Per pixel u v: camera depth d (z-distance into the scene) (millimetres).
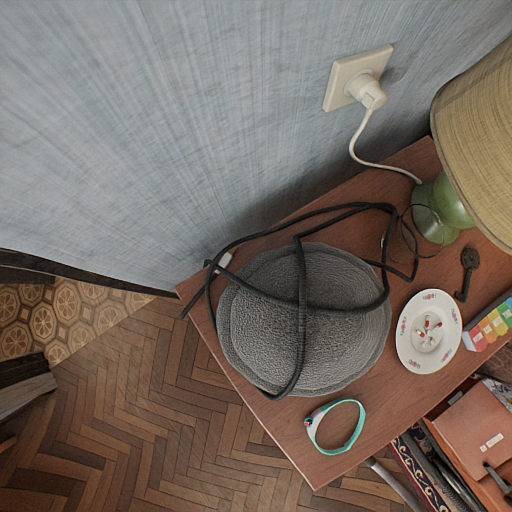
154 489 831
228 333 318
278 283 296
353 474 828
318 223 426
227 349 316
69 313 987
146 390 922
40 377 865
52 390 907
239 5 122
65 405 905
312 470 346
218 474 844
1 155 119
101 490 835
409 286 402
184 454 864
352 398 366
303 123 309
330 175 563
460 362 371
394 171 442
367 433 356
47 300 1000
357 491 813
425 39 247
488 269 401
